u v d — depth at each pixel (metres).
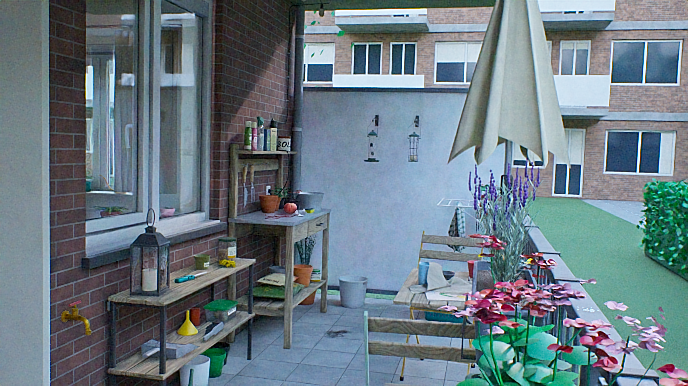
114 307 2.849
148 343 3.073
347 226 5.517
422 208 5.356
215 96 3.986
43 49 2.348
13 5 2.356
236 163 4.146
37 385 2.441
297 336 4.426
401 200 5.393
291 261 4.090
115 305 2.856
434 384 3.588
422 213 5.358
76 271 2.620
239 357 3.946
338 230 5.538
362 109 5.419
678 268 7.196
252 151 4.102
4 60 2.380
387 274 5.463
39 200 2.385
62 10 2.458
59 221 2.499
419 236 5.377
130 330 3.054
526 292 0.720
